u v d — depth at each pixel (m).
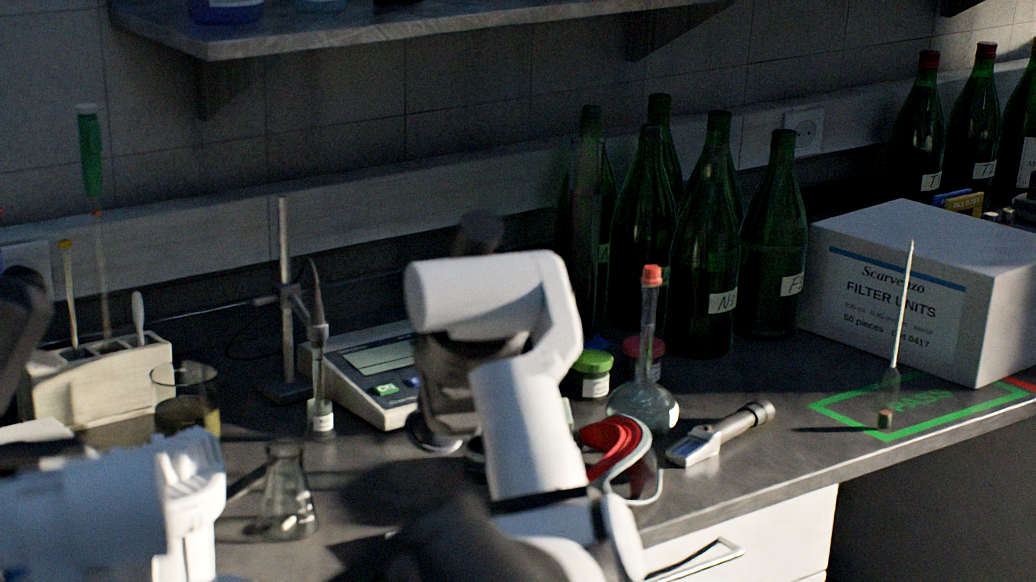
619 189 2.360
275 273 2.135
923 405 1.974
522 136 2.285
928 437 1.899
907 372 2.069
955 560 2.755
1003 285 1.970
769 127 2.490
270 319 2.135
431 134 2.193
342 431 1.873
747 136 2.470
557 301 1.320
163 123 1.959
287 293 1.890
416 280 1.313
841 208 2.712
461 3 1.927
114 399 1.879
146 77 1.923
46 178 1.900
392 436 1.863
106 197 1.953
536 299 1.327
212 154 2.013
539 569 0.962
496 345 1.375
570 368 2.059
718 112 2.150
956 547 2.745
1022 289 2.003
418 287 1.310
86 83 1.883
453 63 2.169
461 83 2.189
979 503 2.680
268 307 1.932
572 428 1.848
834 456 1.838
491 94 2.225
